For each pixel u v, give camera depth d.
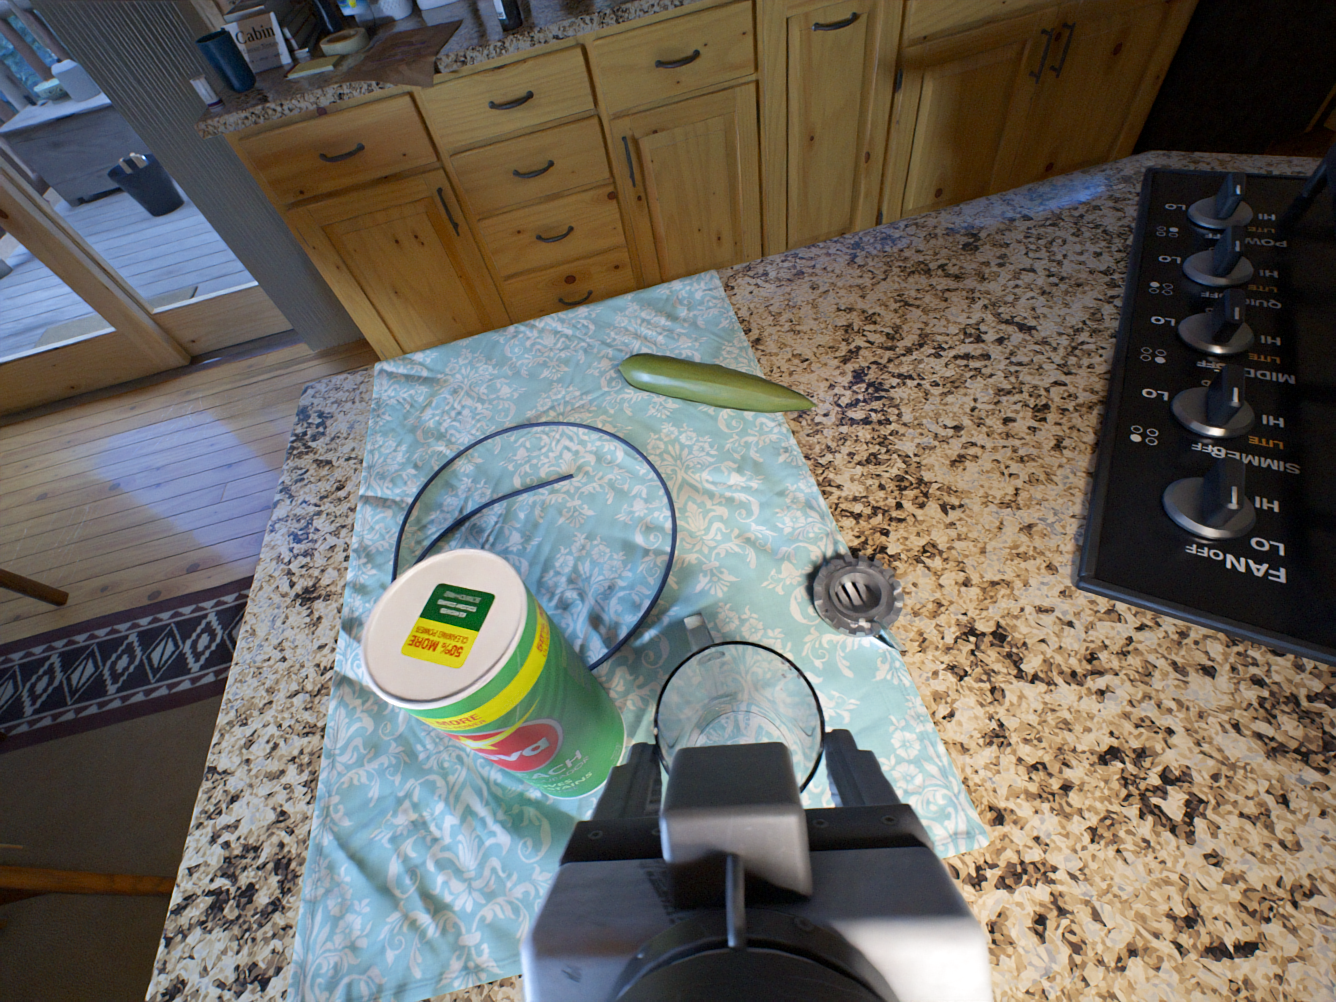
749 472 0.471
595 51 1.384
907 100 1.614
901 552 0.409
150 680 1.545
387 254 1.642
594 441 0.520
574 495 0.487
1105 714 0.330
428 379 0.613
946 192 1.854
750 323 0.582
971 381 0.490
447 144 1.466
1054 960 0.274
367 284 1.702
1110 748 0.320
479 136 1.467
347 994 0.310
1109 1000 0.263
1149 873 0.286
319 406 0.619
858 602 0.391
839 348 0.540
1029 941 0.279
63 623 1.722
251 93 1.377
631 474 0.490
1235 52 1.683
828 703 0.357
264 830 0.369
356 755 0.387
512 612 0.226
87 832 1.329
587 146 1.536
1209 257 0.506
